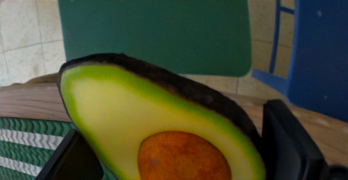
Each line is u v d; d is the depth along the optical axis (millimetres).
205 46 342
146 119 77
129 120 81
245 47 303
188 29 339
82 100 84
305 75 260
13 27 998
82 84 77
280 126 54
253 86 647
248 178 73
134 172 104
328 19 170
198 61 365
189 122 69
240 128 60
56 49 967
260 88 635
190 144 70
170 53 383
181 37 355
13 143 297
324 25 183
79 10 414
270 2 441
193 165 70
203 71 370
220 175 71
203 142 70
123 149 95
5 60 1149
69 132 103
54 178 81
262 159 64
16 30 1002
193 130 71
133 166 101
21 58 1090
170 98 66
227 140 66
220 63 345
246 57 312
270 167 69
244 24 280
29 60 1074
